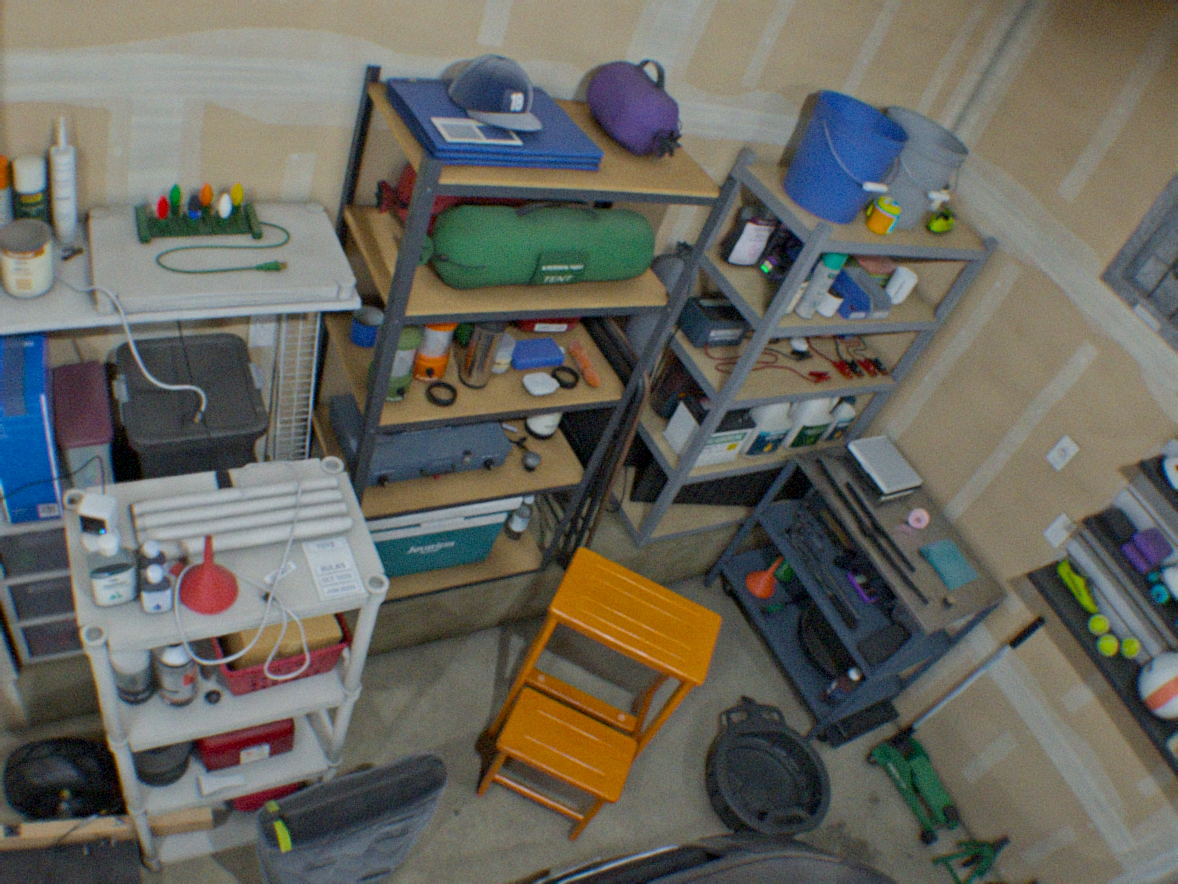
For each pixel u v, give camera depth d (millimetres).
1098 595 2583
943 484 3109
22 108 1484
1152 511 2399
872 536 2860
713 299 2902
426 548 2662
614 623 2437
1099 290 2489
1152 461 2275
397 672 2861
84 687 2257
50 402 1736
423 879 2393
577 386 2386
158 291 1605
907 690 3342
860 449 3112
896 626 2939
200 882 2161
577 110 2064
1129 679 2393
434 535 2626
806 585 3090
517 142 1705
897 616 3053
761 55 2258
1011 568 2887
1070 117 2472
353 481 2176
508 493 2531
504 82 1700
